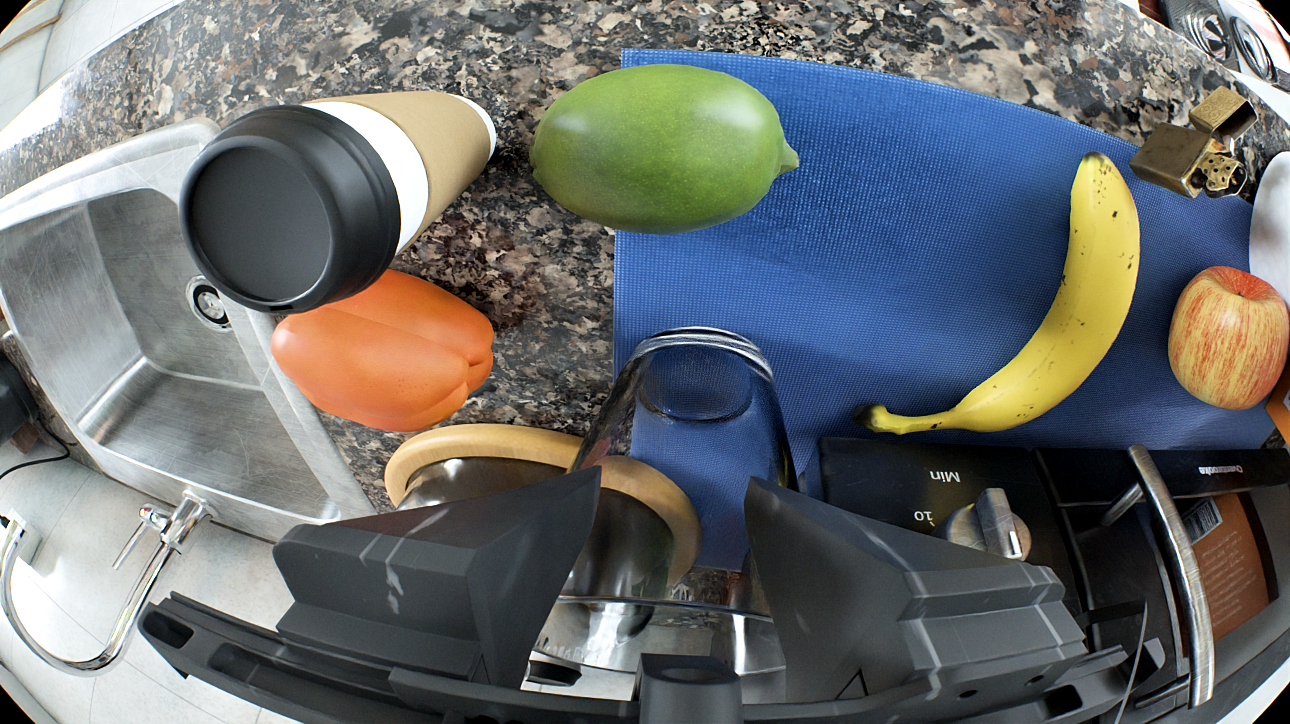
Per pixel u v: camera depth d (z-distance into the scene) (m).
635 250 0.215
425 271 0.237
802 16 0.144
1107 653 0.062
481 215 0.215
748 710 0.053
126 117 0.178
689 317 0.235
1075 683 0.056
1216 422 0.234
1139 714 0.091
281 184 0.101
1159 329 0.200
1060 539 0.188
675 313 0.234
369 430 0.325
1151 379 0.222
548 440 0.289
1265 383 0.127
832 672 0.075
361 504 0.390
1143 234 0.170
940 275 0.206
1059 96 0.143
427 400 0.200
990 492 0.178
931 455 0.238
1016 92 0.147
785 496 0.116
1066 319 0.183
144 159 0.196
